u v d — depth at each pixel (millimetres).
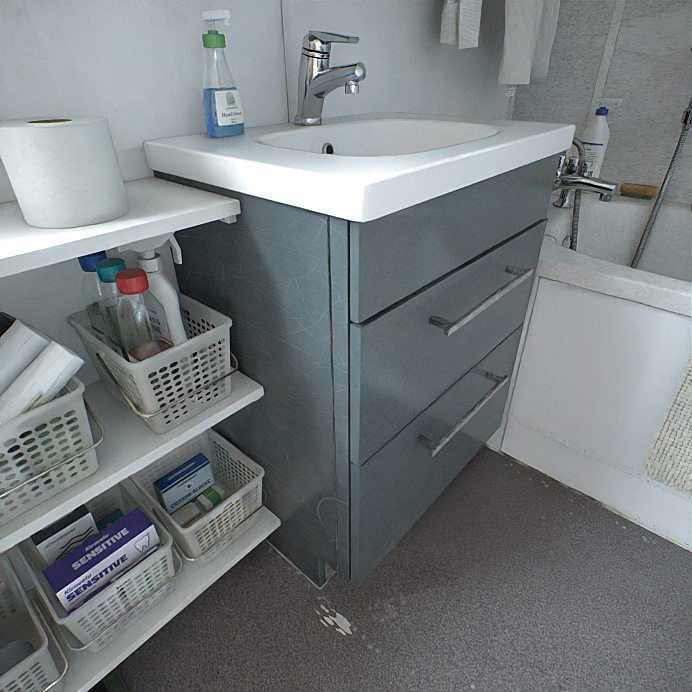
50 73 580
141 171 705
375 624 883
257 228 594
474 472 1202
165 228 530
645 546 1016
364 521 744
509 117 1535
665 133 1281
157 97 685
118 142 667
